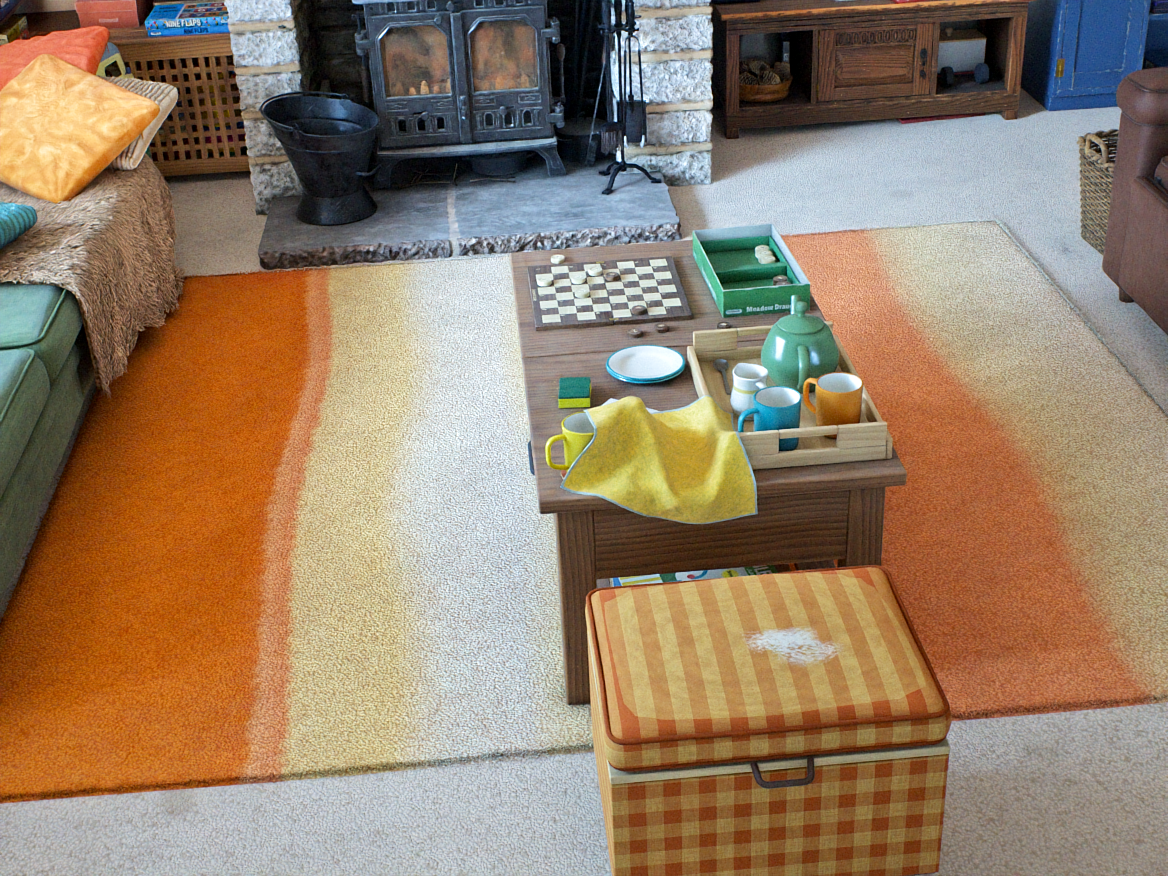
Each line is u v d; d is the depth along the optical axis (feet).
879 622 7.686
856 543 8.940
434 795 8.718
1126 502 11.035
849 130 18.539
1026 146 17.779
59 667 9.860
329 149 15.531
